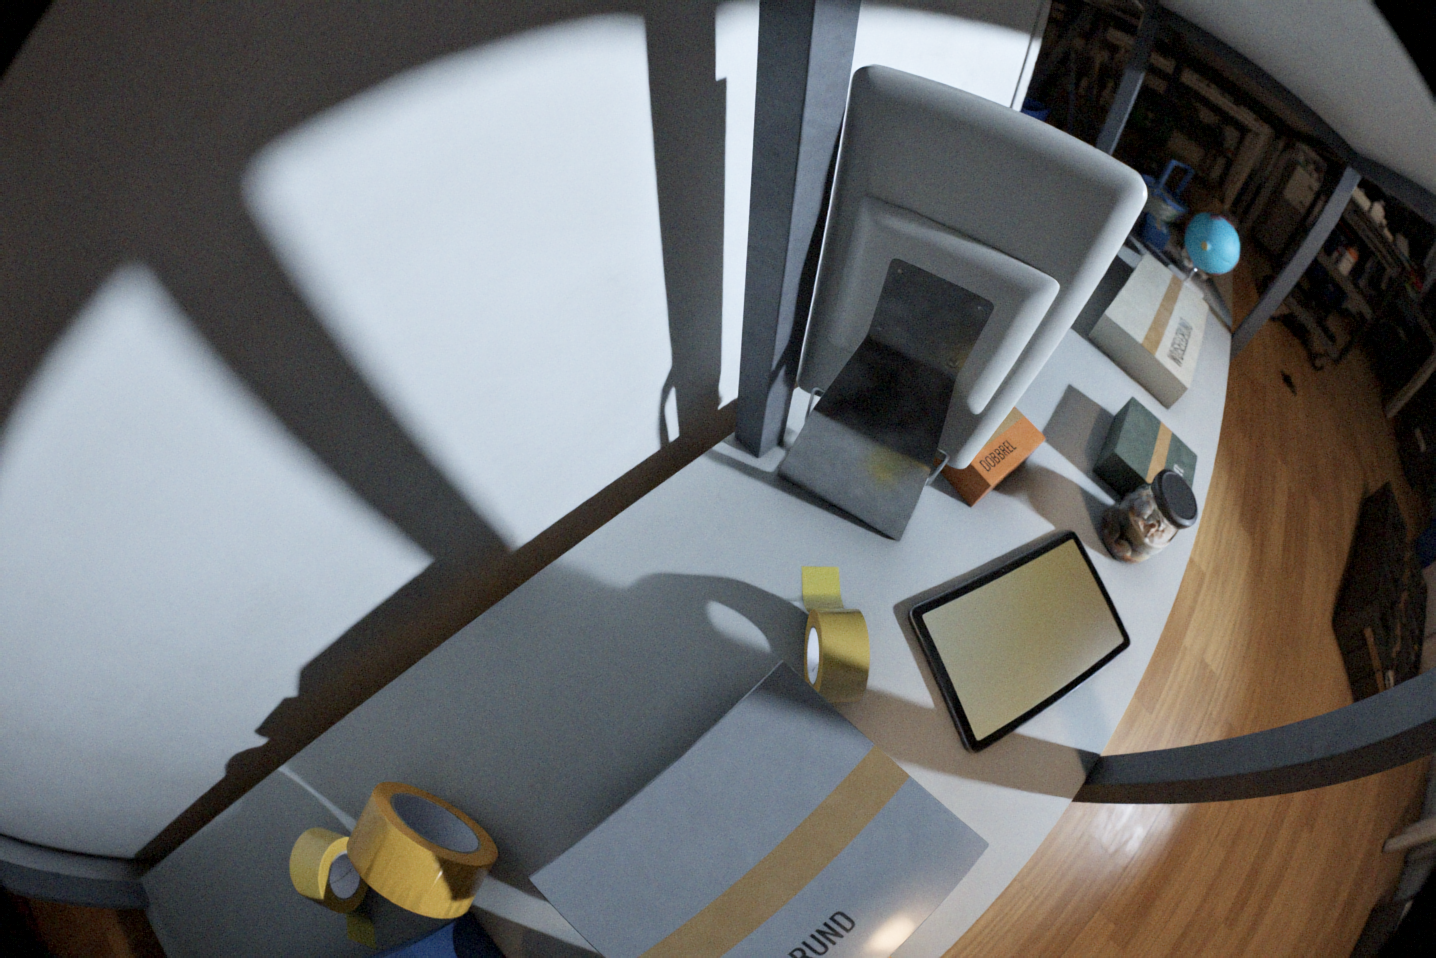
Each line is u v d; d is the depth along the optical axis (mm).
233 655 279
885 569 464
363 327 229
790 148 239
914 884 190
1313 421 870
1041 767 355
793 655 424
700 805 218
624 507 605
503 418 363
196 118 86
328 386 235
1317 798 328
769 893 193
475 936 267
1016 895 423
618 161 268
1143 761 289
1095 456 533
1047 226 214
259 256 156
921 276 283
